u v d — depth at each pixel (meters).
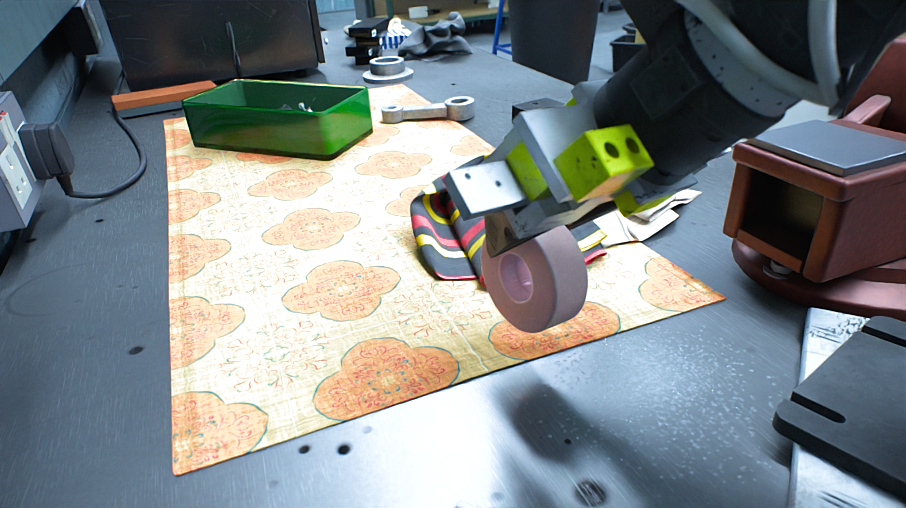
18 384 0.415
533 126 0.249
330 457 0.341
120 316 0.478
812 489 0.292
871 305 0.409
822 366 0.348
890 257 0.414
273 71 1.094
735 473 0.316
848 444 0.301
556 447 0.336
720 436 0.337
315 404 0.376
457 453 0.337
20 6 0.808
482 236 0.499
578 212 0.285
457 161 0.718
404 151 0.759
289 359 0.416
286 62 1.095
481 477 0.322
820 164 0.381
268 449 0.349
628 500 0.305
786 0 0.209
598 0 3.813
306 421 0.364
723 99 0.232
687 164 0.264
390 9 5.547
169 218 0.627
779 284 0.443
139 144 0.820
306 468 0.335
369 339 0.429
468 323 0.436
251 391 0.391
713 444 0.332
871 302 0.410
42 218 0.647
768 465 0.319
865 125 0.441
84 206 0.668
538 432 0.346
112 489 0.333
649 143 0.259
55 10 1.010
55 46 1.108
